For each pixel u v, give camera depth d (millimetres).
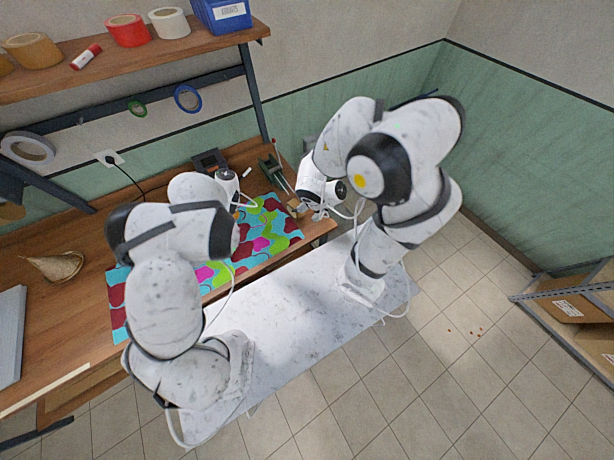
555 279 1547
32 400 685
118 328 787
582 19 1002
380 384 1399
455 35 1444
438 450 1238
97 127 843
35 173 833
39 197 920
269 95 1128
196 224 336
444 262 1821
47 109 732
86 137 848
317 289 838
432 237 1945
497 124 1481
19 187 781
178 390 378
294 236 972
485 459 1216
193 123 1029
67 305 834
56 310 825
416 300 1666
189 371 393
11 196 736
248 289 843
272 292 835
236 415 649
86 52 555
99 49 585
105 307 828
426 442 1256
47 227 1001
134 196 1110
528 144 1389
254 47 921
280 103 1200
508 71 1304
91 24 645
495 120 1480
